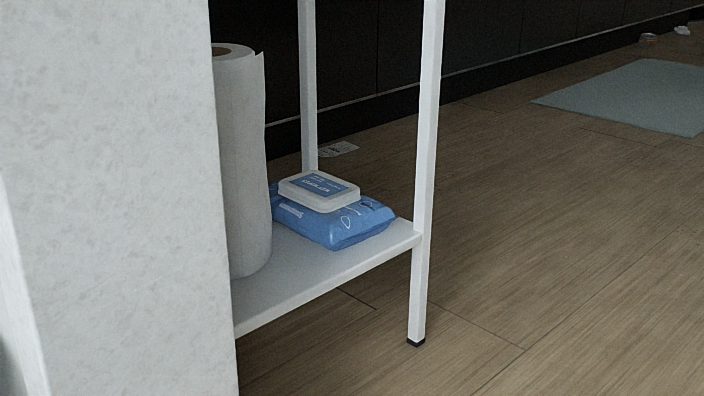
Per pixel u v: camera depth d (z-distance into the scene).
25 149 0.348
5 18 0.323
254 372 0.783
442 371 0.786
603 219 1.159
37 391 0.417
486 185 1.292
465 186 1.287
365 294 0.937
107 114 0.375
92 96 0.365
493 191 1.266
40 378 0.402
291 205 0.752
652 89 1.927
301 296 0.645
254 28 1.198
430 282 0.967
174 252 0.436
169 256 0.434
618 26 2.254
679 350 0.825
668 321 0.881
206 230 0.450
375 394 0.750
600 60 2.281
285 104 1.303
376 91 1.484
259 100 0.626
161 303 0.441
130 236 0.409
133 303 0.425
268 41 1.228
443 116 1.694
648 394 0.752
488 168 1.372
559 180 1.316
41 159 0.356
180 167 0.420
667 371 0.789
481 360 0.805
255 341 0.837
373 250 0.724
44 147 0.355
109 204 0.392
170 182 0.418
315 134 0.866
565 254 1.045
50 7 0.336
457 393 0.752
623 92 1.896
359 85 1.436
